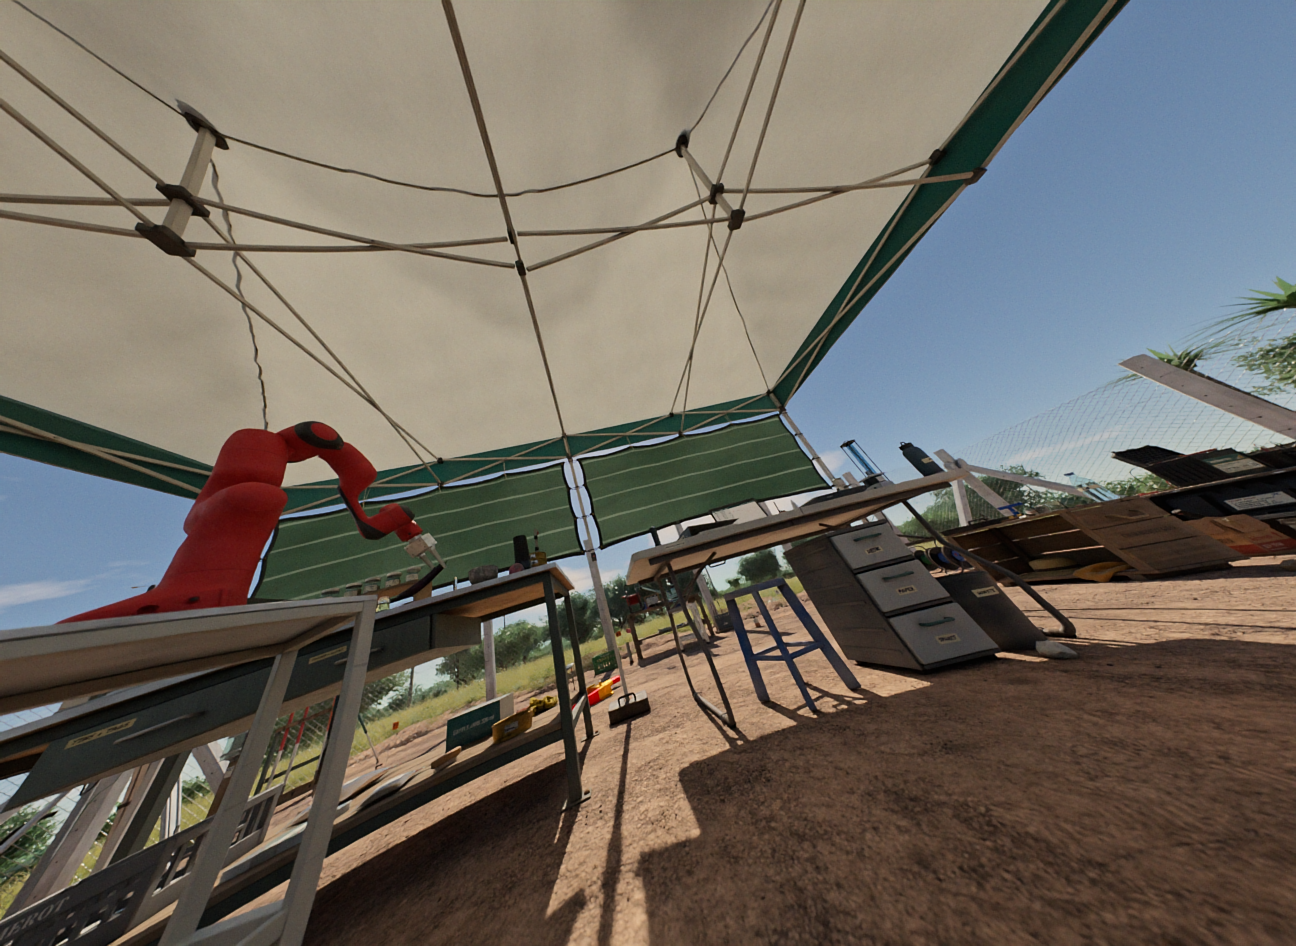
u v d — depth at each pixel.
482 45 1.279
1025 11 1.503
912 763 0.771
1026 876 0.532
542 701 1.467
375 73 1.316
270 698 0.960
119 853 1.490
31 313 1.567
